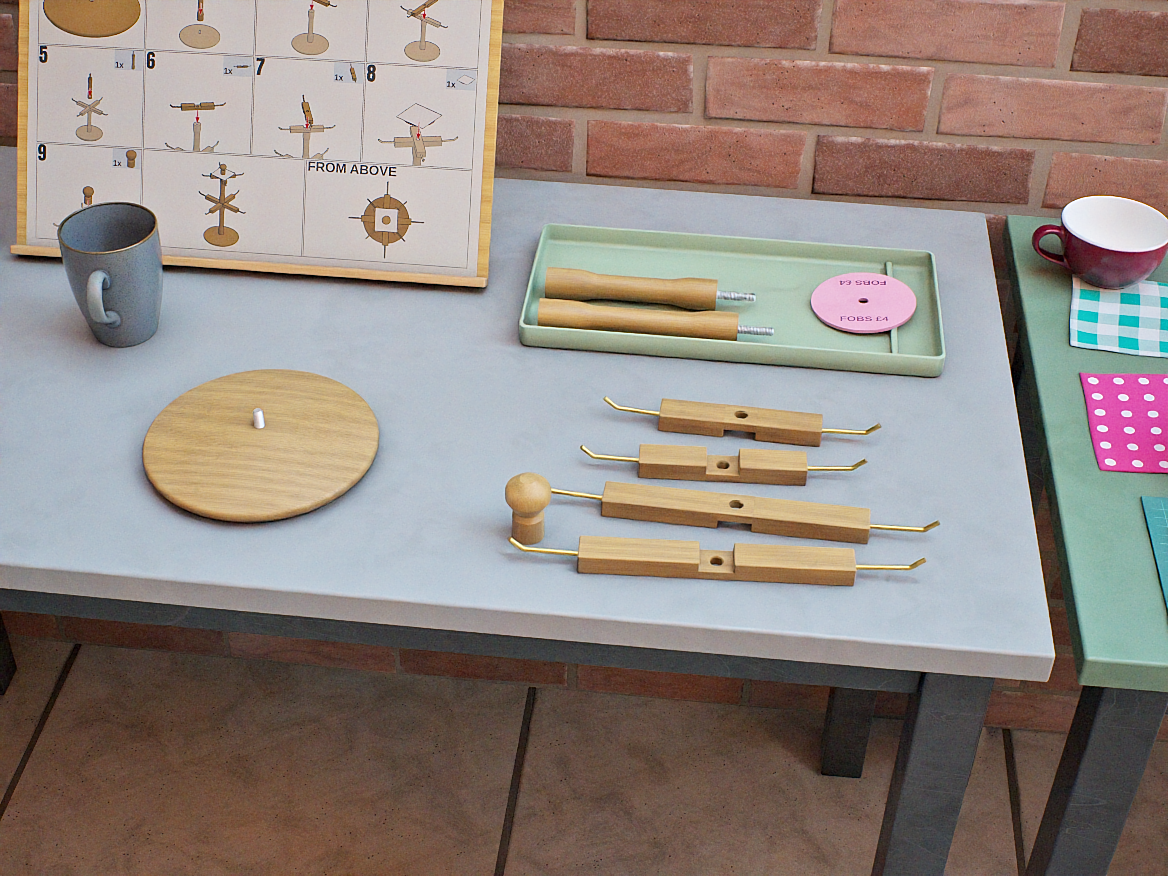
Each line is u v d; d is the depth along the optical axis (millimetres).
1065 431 1337
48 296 1463
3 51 1634
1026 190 1612
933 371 1384
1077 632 1169
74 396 1350
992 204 1627
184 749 2041
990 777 2027
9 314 1440
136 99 1477
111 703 2098
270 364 1389
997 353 1421
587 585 1188
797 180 1633
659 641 1171
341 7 1447
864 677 1236
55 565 1193
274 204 1484
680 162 1634
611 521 1242
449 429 1325
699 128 1609
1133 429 1340
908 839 1325
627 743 2062
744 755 2050
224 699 2107
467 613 1174
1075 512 1259
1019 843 1952
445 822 1962
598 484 1275
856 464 1276
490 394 1362
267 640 2126
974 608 1176
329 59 1456
